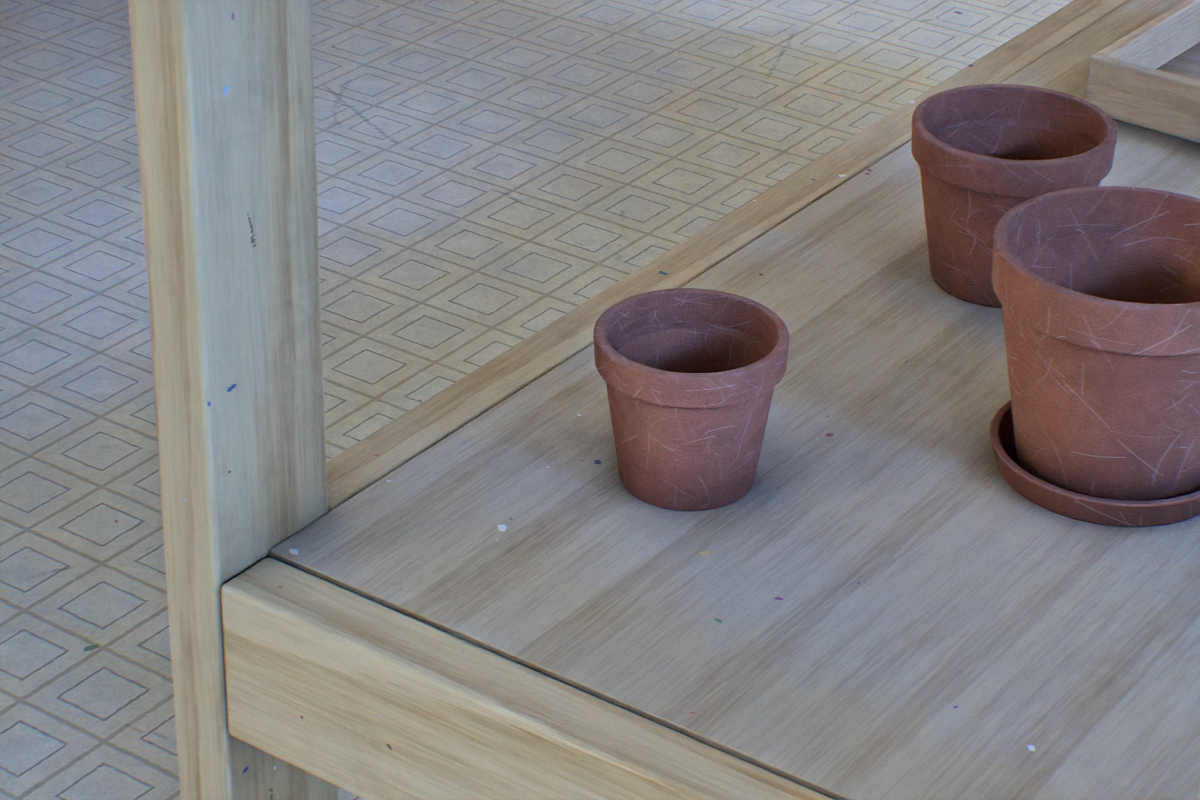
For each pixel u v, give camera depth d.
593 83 2.659
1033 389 1.450
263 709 1.407
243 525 1.398
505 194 2.430
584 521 1.450
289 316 1.382
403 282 2.274
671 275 1.711
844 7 2.851
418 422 1.543
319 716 1.382
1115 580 1.407
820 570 1.411
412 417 1.547
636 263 2.312
